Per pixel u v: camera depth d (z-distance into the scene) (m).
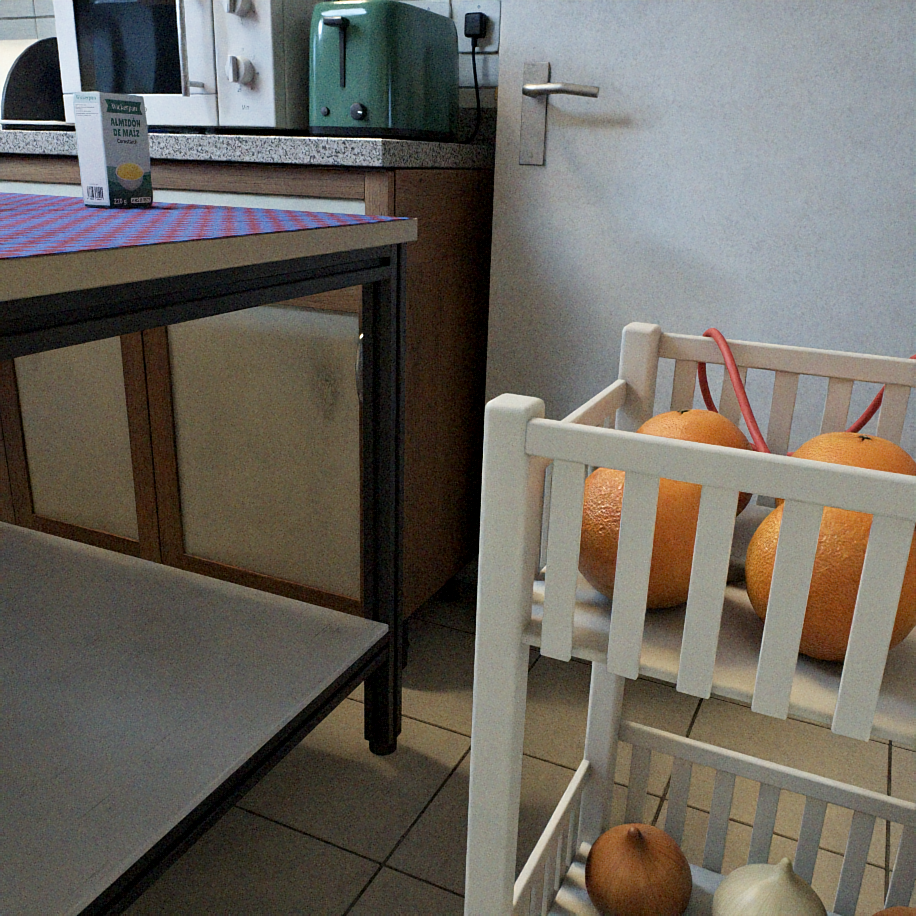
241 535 1.611
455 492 1.686
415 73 1.338
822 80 1.265
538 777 1.338
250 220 1.009
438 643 1.697
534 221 1.482
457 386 1.614
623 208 1.421
